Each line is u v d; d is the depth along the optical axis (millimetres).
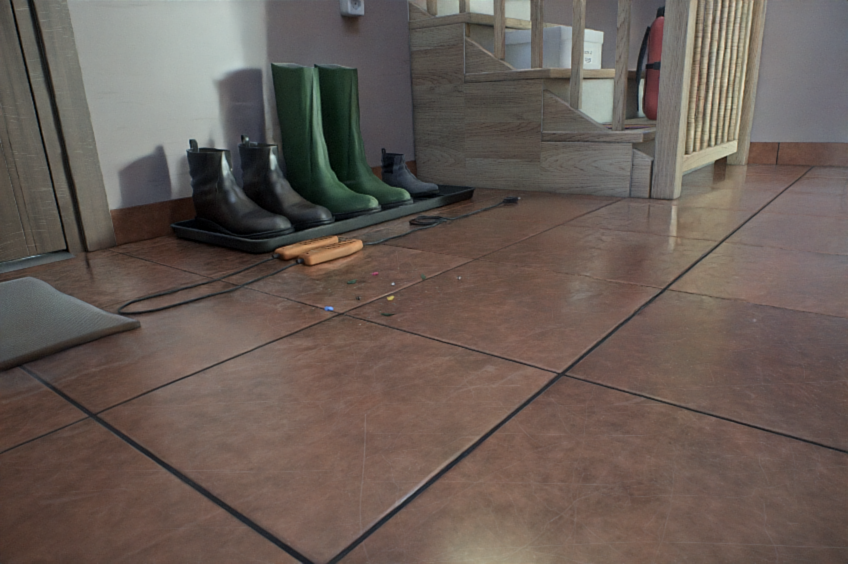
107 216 1253
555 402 555
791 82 2036
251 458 487
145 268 1090
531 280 921
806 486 424
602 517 402
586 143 1627
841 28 1914
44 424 555
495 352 669
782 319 726
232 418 551
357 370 639
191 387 616
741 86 2034
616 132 1572
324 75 1515
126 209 1287
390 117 1901
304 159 1458
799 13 1973
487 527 398
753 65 2037
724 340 674
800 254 998
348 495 436
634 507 411
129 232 1299
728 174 1934
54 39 1126
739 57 1970
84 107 1185
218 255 1163
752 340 670
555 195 1678
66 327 777
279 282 969
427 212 1510
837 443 473
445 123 1907
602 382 589
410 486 444
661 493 424
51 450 512
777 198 1494
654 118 2026
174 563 378
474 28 1822
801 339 667
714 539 378
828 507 402
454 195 1605
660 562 362
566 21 2473
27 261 1161
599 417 526
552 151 1697
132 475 472
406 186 1713
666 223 1270
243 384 618
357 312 815
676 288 856
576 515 405
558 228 1267
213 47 1392
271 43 1513
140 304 888
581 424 516
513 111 1742
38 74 1125
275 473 466
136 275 1046
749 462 454
